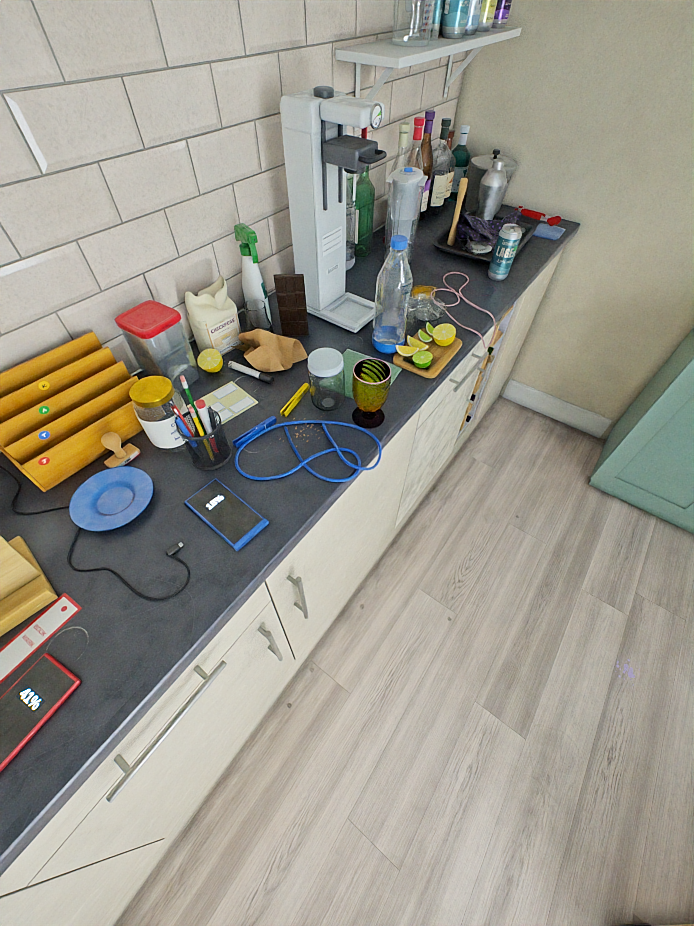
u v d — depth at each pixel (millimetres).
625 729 1315
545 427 2155
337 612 1487
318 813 1173
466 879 1098
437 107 1483
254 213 1046
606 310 1723
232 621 717
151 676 574
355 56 995
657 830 1169
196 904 1064
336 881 1091
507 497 1868
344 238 1066
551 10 1297
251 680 983
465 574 1630
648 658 1448
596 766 1254
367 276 1306
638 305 1645
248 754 1255
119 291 862
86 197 738
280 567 782
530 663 1429
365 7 1033
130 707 550
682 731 1316
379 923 1048
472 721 1318
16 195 662
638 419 1568
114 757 603
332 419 898
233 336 1025
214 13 770
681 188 1370
